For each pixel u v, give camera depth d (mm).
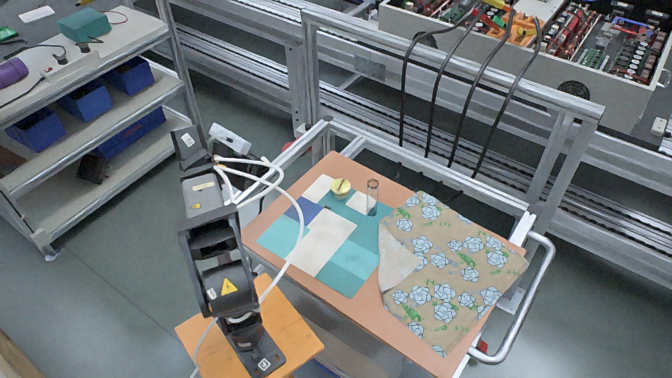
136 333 1888
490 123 1837
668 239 1826
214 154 996
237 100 2960
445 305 1031
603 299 1977
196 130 872
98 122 2126
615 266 2089
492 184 2024
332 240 1154
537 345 1841
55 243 2201
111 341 1865
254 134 2732
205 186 772
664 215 2290
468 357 1645
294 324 999
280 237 1161
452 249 1134
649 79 1756
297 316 1011
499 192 1273
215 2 2370
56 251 2164
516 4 1869
